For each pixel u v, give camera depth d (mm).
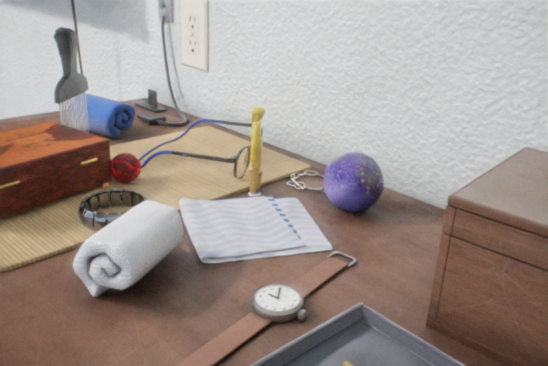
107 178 647
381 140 706
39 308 436
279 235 562
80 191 620
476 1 582
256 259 523
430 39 627
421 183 679
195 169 717
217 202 625
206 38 897
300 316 435
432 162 662
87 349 396
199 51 914
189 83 962
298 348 390
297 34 764
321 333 405
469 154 626
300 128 801
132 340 407
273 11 785
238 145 816
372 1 669
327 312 452
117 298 454
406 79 661
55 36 676
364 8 679
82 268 443
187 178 687
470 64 602
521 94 571
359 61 702
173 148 787
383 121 697
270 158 773
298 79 782
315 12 733
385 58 674
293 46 774
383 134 702
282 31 782
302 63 770
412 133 672
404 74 661
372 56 687
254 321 431
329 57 734
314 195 672
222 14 862
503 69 578
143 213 480
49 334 408
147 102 1013
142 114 924
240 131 897
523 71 565
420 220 625
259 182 653
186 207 597
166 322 428
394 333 413
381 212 638
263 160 764
